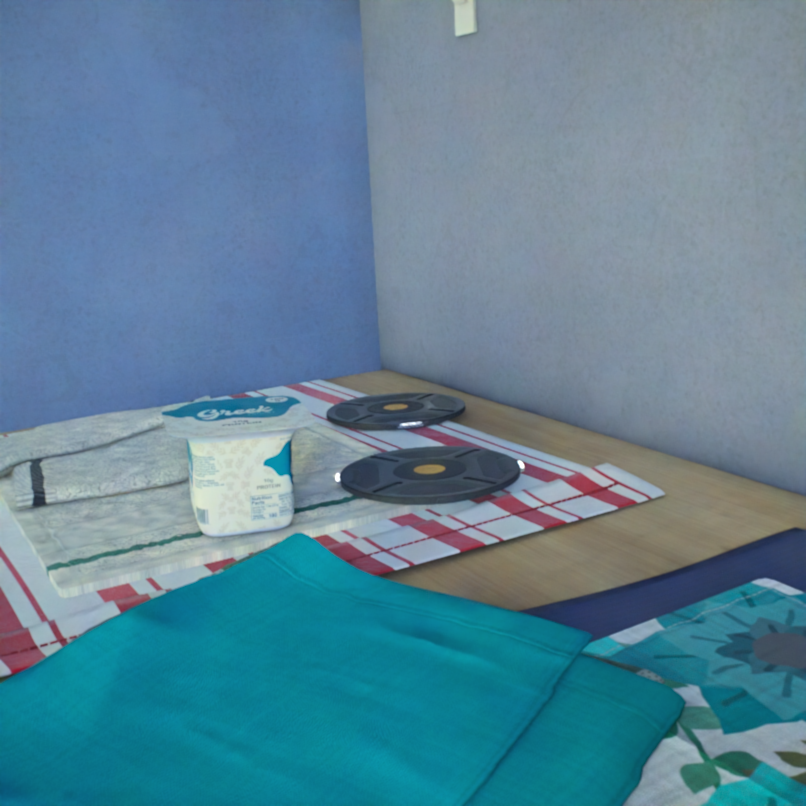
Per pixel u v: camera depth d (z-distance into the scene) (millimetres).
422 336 781
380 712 272
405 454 533
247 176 761
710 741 274
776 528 428
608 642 332
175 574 411
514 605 368
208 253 757
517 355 675
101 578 401
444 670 293
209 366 773
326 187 796
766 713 286
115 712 280
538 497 473
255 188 766
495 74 646
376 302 837
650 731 273
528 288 653
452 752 255
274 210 777
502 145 652
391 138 773
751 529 429
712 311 519
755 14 466
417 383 747
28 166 682
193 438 411
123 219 721
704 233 515
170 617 322
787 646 323
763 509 451
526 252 648
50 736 269
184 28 718
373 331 841
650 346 563
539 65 607
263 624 331
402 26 733
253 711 278
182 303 754
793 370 481
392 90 760
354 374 839
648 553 409
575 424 633
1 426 704
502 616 329
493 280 686
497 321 689
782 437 493
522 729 266
